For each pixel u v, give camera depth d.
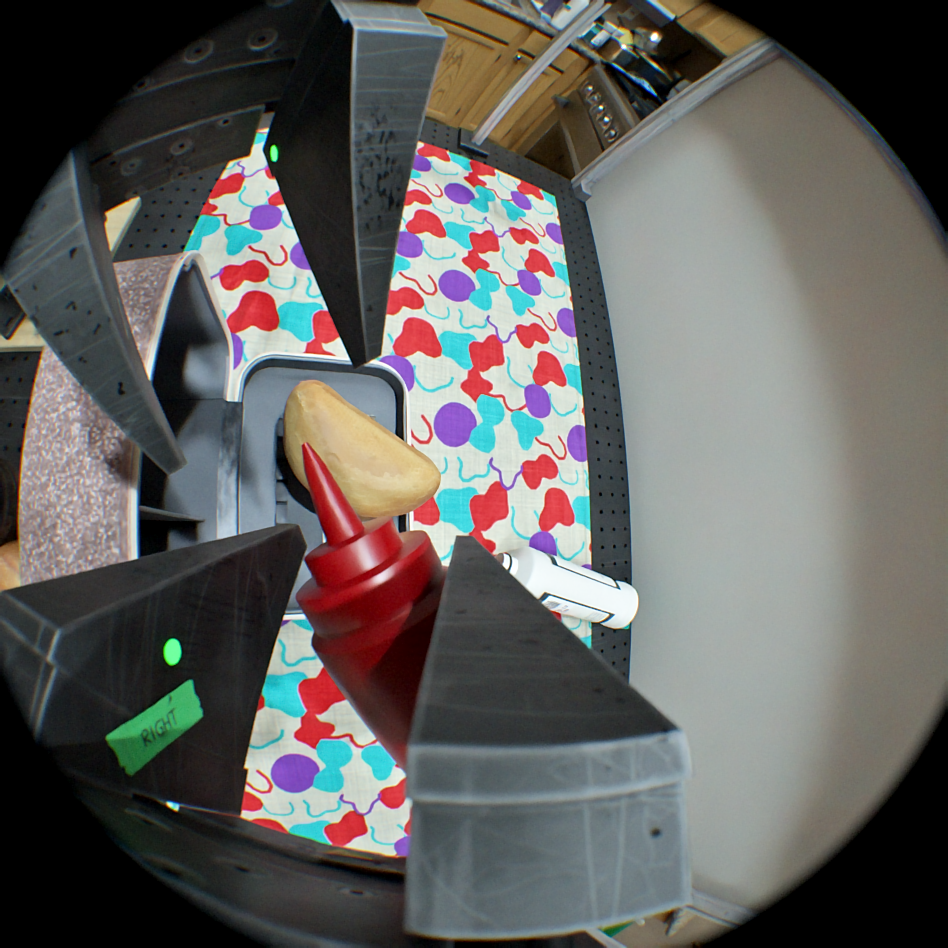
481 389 0.486
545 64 0.376
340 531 0.116
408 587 0.107
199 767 0.051
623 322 0.614
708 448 0.472
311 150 0.071
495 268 0.533
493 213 0.554
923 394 0.212
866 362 0.275
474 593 0.068
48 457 0.119
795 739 0.288
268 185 0.377
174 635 0.054
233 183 0.352
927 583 0.196
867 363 0.274
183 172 0.074
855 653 0.257
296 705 0.322
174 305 0.223
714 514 0.457
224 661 0.069
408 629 0.101
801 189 0.304
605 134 0.992
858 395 0.287
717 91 0.363
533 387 0.528
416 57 0.053
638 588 0.555
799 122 0.264
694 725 0.422
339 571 0.107
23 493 0.108
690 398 0.500
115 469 0.137
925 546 0.206
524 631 0.053
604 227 0.649
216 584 0.070
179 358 0.289
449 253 0.497
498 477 0.478
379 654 0.099
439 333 0.469
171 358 0.285
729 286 0.434
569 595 0.431
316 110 0.061
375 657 0.099
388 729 0.104
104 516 0.132
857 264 0.263
